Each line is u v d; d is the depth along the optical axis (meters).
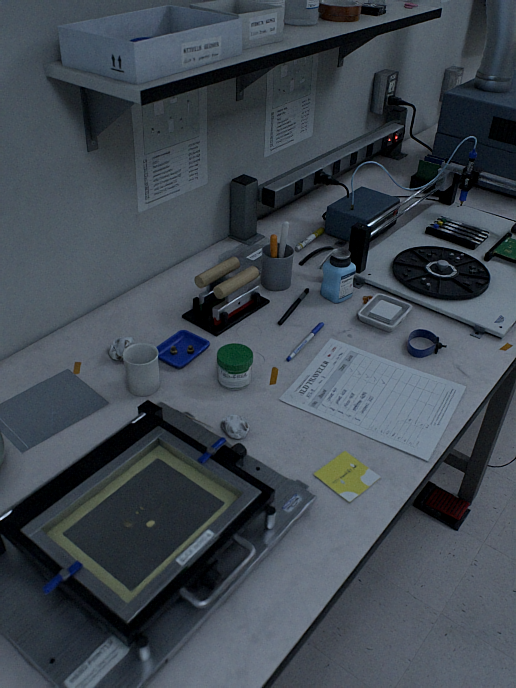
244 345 1.183
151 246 1.441
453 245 1.613
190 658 0.782
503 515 2.091
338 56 1.728
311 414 1.134
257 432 1.094
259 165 1.643
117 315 1.352
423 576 1.903
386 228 1.674
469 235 1.619
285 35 1.270
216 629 0.813
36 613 0.795
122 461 0.923
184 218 1.493
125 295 1.413
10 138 1.058
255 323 1.346
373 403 1.160
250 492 0.887
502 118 1.795
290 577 0.876
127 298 1.404
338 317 1.375
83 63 1.008
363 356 1.267
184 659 0.780
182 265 1.523
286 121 1.657
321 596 0.855
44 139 1.110
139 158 1.304
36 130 1.091
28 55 1.023
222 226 1.622
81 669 0.741
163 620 0.794
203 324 1.323
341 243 1.629
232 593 0.854
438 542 2.000
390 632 1.759
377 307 1.373
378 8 1.462
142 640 0.738
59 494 0.871
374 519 0.958
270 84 1.544
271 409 1.140
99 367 1.215
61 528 0.848
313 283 1.480
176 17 1.175
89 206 1.252
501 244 1.590
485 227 1.701
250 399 1.159
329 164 1.716
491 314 1.373
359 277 1.477
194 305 1.353
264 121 1.586
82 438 1.068
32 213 1.152
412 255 1.546
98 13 1.093
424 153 2.166
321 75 1.701
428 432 1.106
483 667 1.688
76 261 1.282
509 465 2.267
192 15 1.152
